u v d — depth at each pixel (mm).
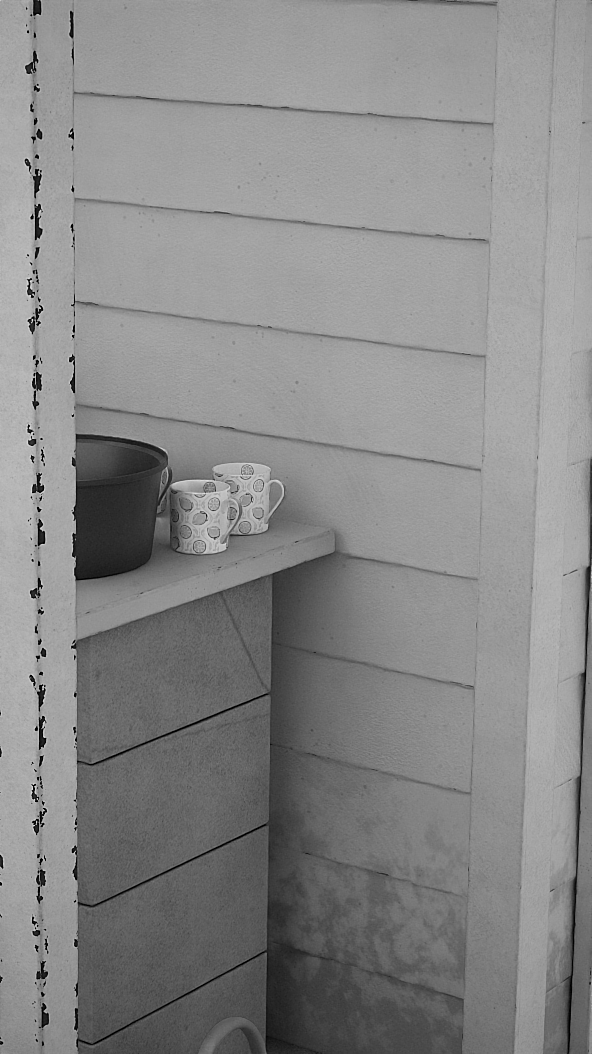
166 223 3692
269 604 3560
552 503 3448
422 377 3488
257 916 3654
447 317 3443
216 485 3481
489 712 3514
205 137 3622
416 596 3560
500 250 3368
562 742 3591
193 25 3598
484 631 3494
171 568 3365
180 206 3664
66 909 2614
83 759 3294
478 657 3507
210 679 3472
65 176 2442
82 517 3268
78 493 3255
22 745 2551
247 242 3614
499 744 3514
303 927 3783
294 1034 3830
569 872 3664
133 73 3670
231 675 3511
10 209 2430
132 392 3780
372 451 3560
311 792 3730
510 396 3401
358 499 3585
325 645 3661
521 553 3436
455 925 3626
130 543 3326
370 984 3736
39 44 2384
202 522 3419
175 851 3466
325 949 3765
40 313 2442
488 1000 3605
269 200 3574
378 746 3642
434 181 3416
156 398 3756
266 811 3632
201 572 3348
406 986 3699
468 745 3554
